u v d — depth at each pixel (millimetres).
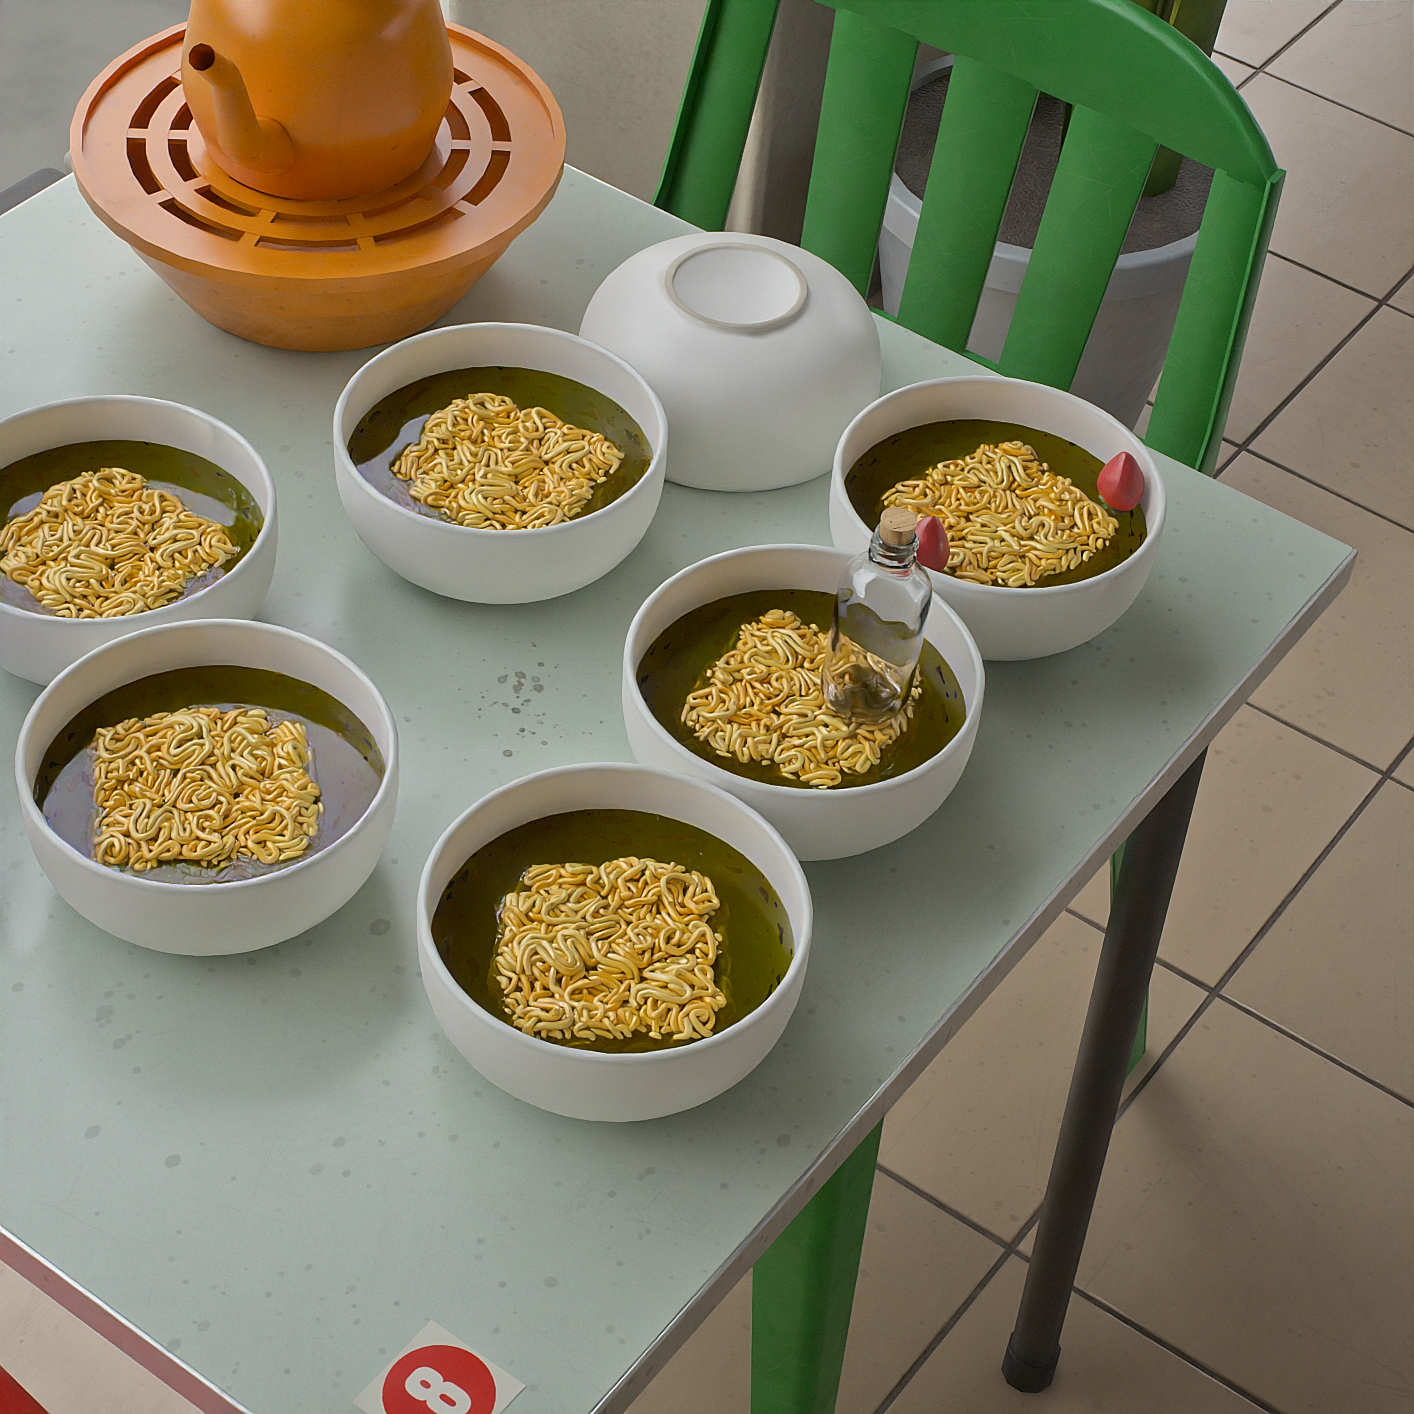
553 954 1111
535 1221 1086
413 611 1321
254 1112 1113
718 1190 1101
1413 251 2886
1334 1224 2023
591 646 1312
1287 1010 2161
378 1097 1122
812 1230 1646
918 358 1482
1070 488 1337
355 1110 1117
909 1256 1980
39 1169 1087
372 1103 1120
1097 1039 1641
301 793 1164
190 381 1429
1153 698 1312
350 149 1380
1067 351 1712
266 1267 1063
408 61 1374
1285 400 2698
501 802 1150
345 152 1381
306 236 1392
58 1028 1135
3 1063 1121
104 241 1507
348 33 1349
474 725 1271
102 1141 1098
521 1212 1088
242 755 1182
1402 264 2869
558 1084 1069
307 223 1525
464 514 1297
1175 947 2199
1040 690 1311
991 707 1301
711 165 1790
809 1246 1655
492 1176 1099
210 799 1158
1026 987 2161
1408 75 3126
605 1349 1047
